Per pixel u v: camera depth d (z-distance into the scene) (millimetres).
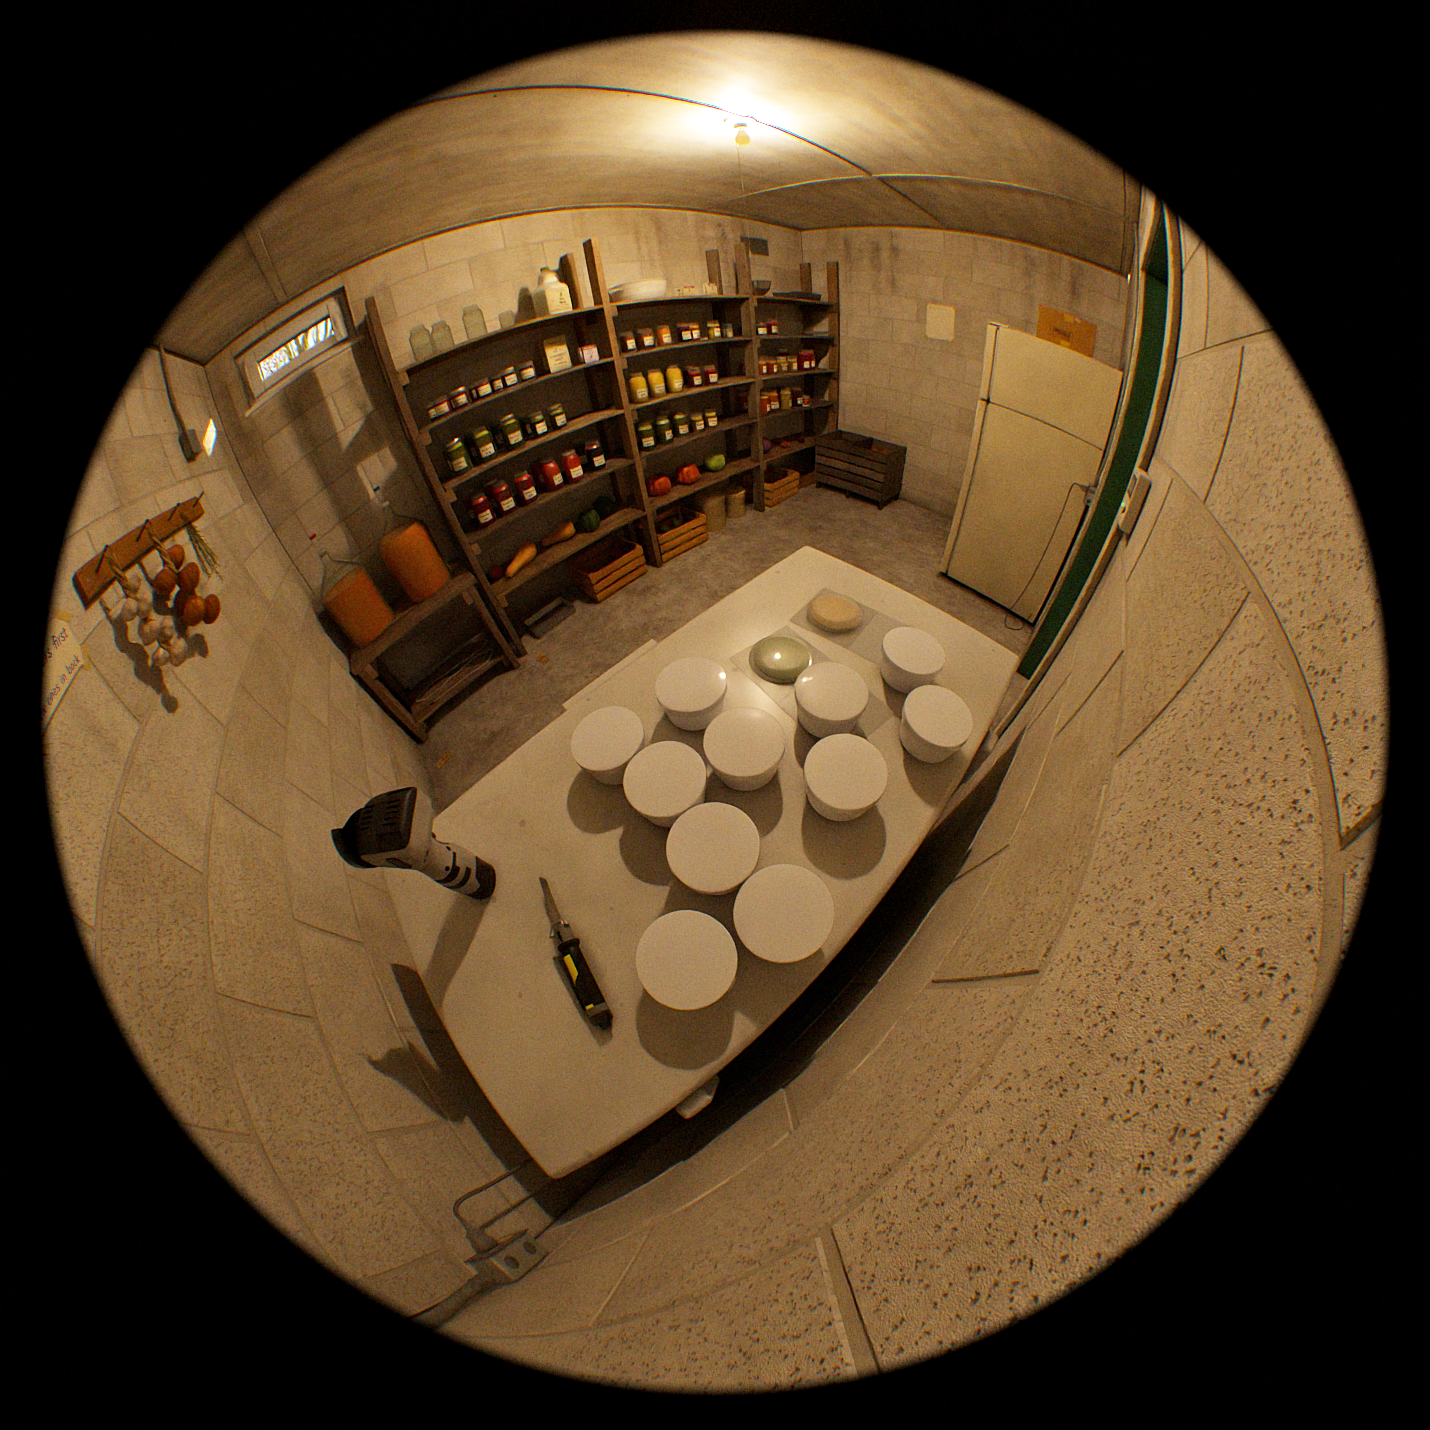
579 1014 414
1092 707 352
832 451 2754
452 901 513
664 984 382
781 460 3180
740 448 2789
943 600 2108
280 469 822
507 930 486
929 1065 188
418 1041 465
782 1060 534
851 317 2027
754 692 708
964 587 2176
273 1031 183
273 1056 151
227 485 531
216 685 413
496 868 547
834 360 2388
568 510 2169
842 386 2575
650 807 520
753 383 2100
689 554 2597
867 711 660
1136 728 214
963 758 583
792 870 452
